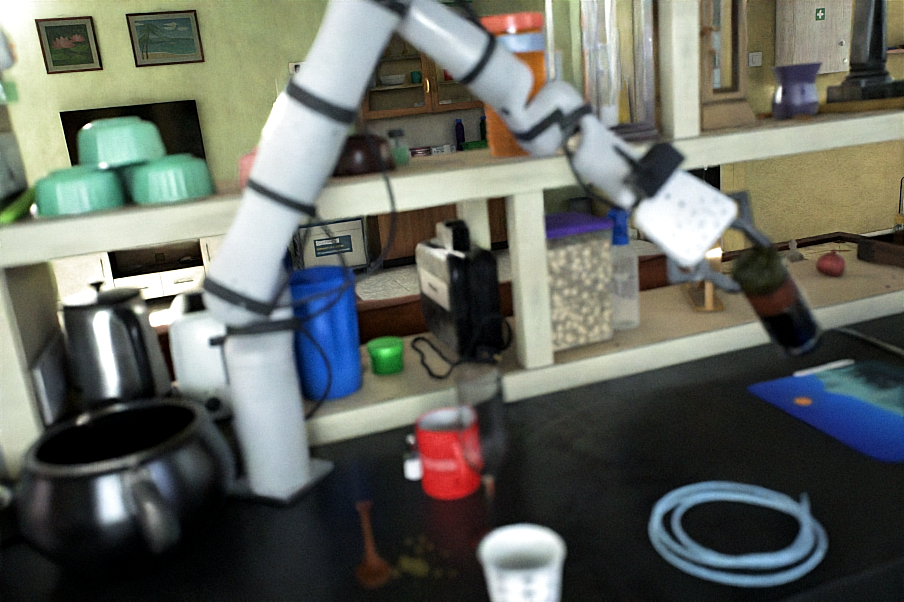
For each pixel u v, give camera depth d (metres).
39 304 1.151
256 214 0.913
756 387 1.226
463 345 1.298
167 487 0.855
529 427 1.166
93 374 1.151
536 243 1.221
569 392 1.284
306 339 1.185
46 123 5.496
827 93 1.550
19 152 1.159
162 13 5.560
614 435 1.113
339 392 1.219
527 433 1.147
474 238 1.464
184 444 0.884
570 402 1.243
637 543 0.850
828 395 1.171
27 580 0.894
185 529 0.874
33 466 0.855
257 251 0.923
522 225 1.206
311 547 0.904
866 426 1.062
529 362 1.267
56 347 1.170
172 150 5.745
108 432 1.035
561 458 1.060
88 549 0.827
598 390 1.280
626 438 1.100
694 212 0.970
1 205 1.040
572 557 0.836
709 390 1.236
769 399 1.178
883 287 1.523
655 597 0.759
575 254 1.304
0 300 0.990
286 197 0.904
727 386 1.245
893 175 5.361
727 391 1.225
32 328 1.085
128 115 5.594
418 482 1.033
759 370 1.297
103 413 0.995
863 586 0.768
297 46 5.929
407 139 6.360
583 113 0.995
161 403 1.010
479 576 0.819
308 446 1.174
